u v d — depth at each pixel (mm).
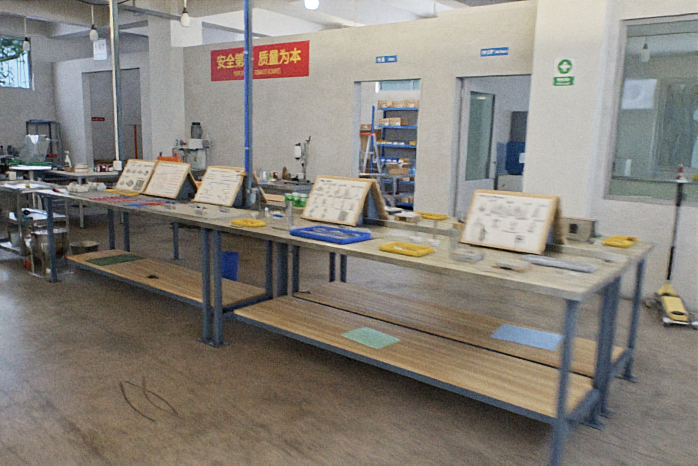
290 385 3259
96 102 12334
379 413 2961
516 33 5571
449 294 5234
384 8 9423
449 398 3154
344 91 6970
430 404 3077
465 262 2697
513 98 7548
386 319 3823
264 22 10210
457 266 2609
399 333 3523
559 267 2627
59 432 2689
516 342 3419
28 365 3427
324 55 7096
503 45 5666
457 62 5995
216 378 3323
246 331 4115
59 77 11367
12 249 5760
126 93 12849
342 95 6996
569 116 5153
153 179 5035
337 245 3018
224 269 5348
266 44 7691
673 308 4625
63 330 4029
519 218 3004
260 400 3067
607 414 3009
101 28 10098
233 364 3528
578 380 2909
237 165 8360
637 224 5102
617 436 2800
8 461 2446
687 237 4870
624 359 3266
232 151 8392
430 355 3184
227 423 2816
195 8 8399
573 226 3322
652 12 4830
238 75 8108
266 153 7951
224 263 5333
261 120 7933
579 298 2228
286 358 3646
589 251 2894
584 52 5008
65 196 4787
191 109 8873
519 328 3668
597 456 2617
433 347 3306
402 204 11080
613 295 2918
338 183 3810
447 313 3949
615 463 2564
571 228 3348
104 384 3203
